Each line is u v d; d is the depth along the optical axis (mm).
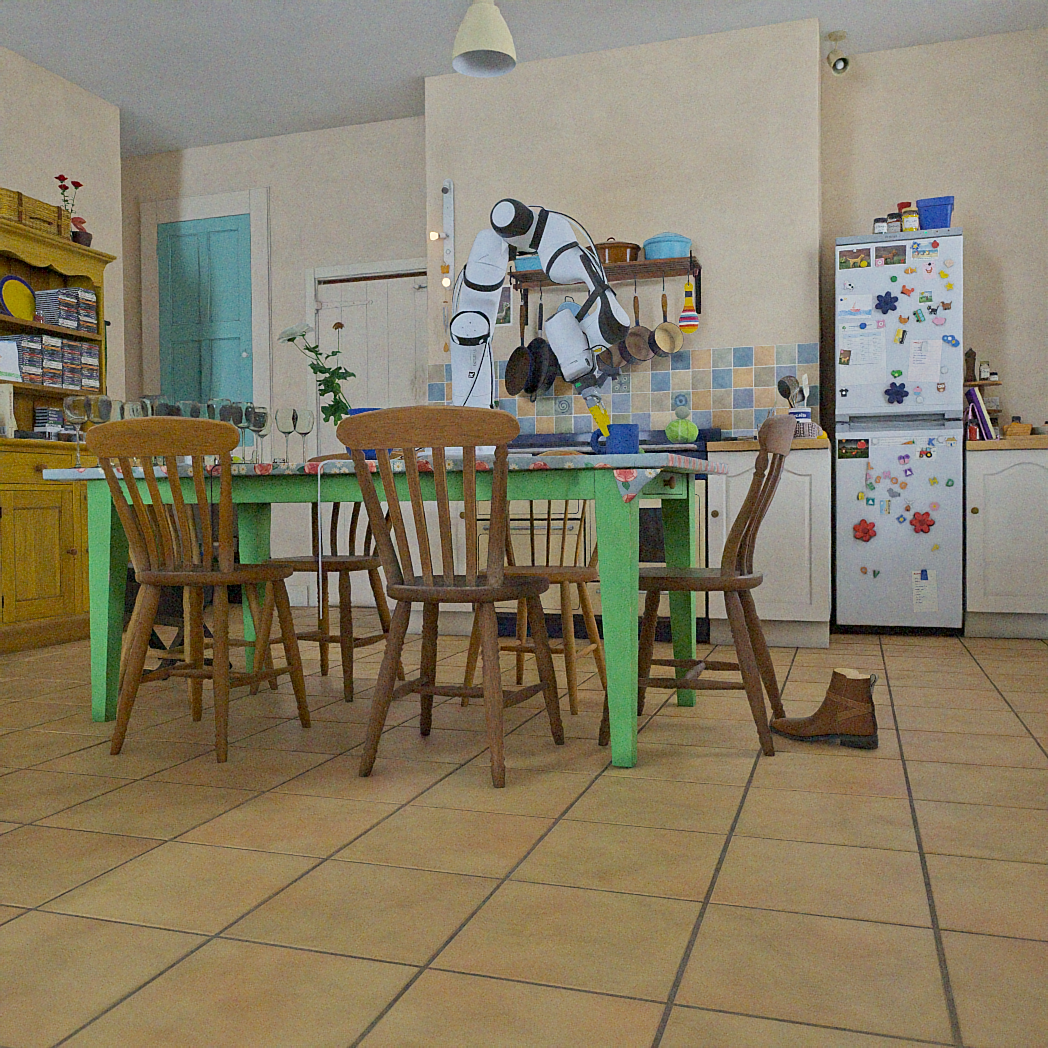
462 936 1517
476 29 3256
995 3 4727
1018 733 2774
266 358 6381
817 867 1785
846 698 2638
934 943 1478
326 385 3160
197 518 7017
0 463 4420
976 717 2981
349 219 6198
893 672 3756
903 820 2039
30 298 5125
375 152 6130
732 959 1433
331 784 2341
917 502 4662
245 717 3084
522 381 5211
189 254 6555
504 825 2034
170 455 2549
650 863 1814
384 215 6123
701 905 1627
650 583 2638
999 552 4577
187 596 3265
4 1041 1233
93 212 5664
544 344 5200
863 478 4733
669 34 5009
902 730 2825
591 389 2519
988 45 5057
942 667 3857
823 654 4204
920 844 1904
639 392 5161
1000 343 5077
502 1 4661
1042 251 5006
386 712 2431
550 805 2163
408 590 2413
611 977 1383
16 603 4503
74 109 5527
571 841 1935
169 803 2207
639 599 4567
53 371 5027
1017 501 4548
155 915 1606
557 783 2331
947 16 4851
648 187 5123
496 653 2377
